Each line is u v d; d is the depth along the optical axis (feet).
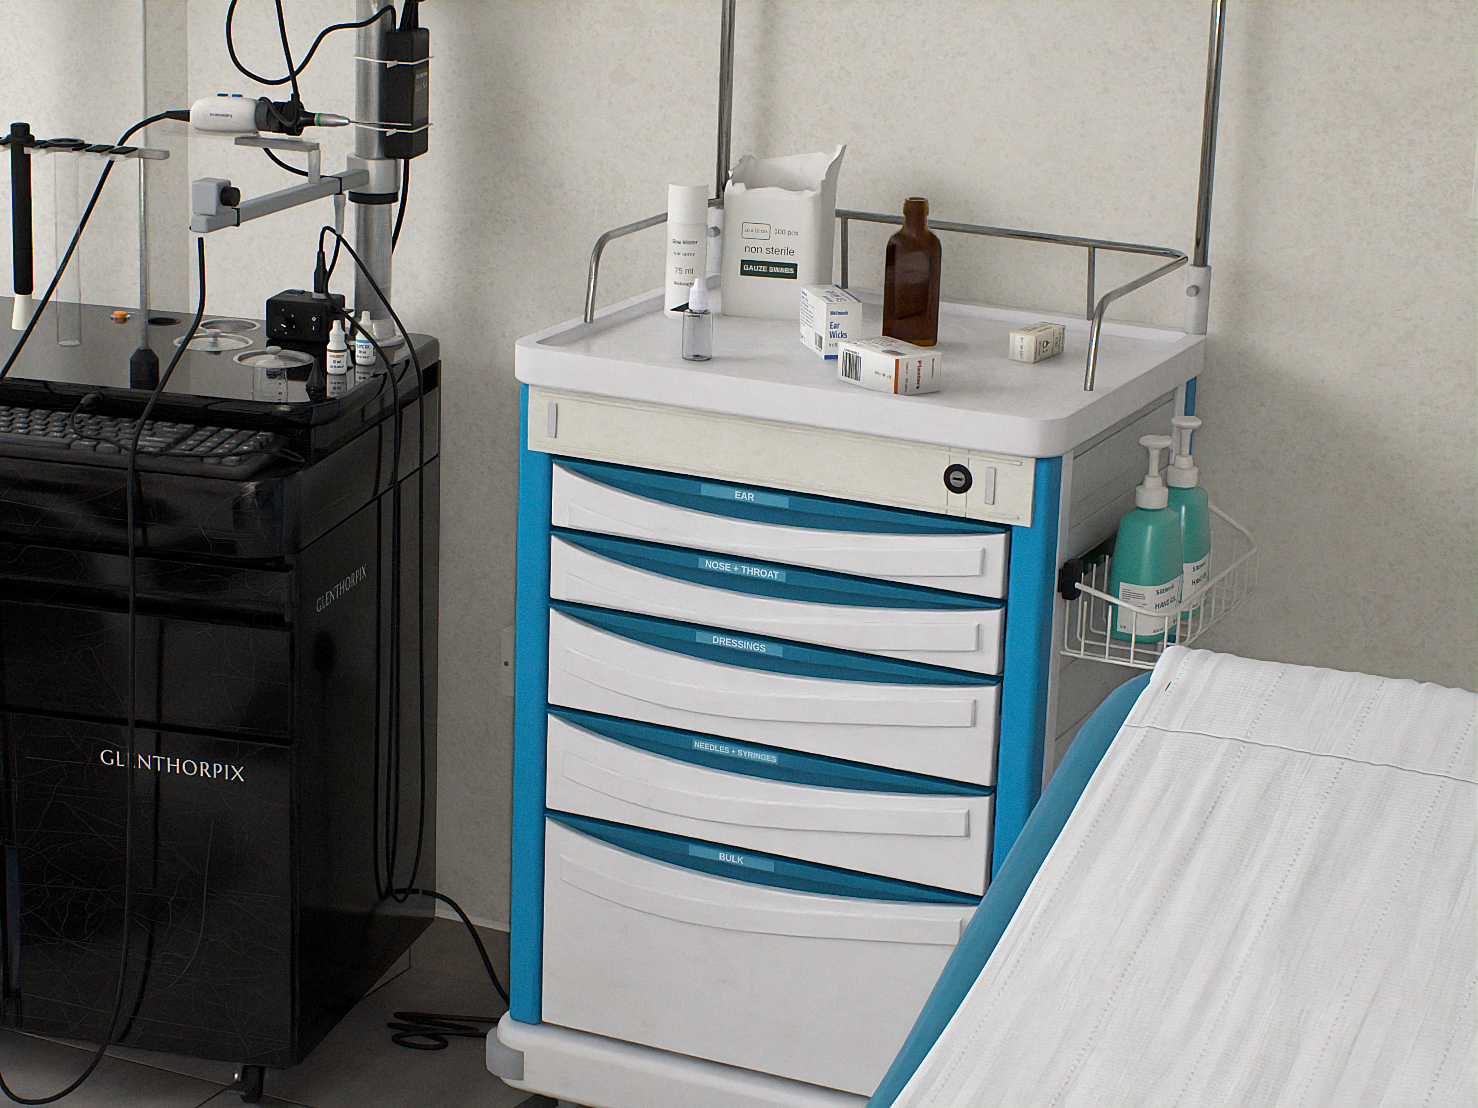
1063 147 12.607
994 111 12.690
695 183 12.437
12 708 12.914
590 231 13.543
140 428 12.367
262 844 12.748
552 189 13.573
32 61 14.392
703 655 11.912
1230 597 12.739
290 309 13.603
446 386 14.001
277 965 12.866
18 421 12.715
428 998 14.428
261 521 12.348
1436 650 12.441
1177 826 9.305
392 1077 13.660
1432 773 9.353
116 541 12.481
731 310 12.603
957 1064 8.616
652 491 11.846
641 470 11.810
